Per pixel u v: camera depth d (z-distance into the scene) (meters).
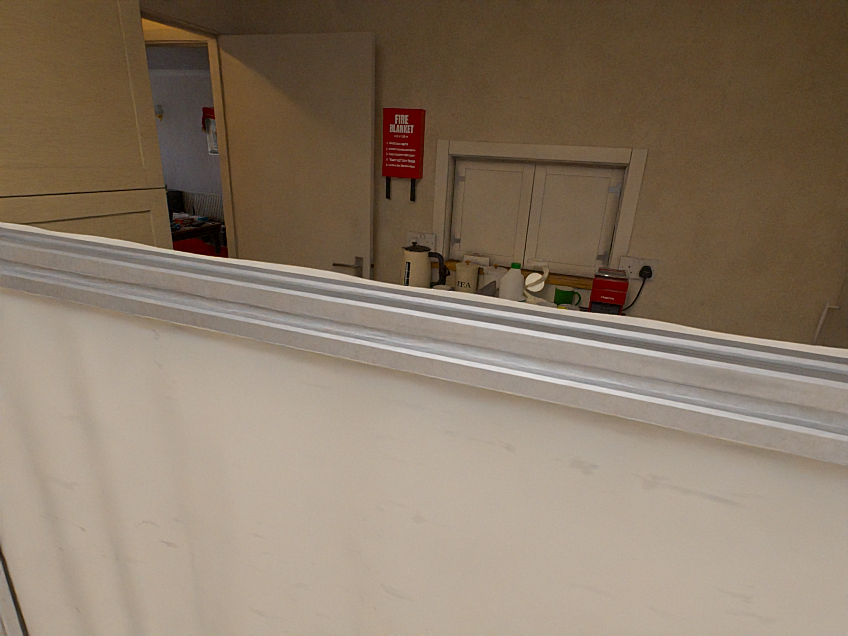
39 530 0.459
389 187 2.321
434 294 0.241
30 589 0.485
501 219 2.291
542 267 2.087
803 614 0.230
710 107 1.815
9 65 1.075
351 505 0.310
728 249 1.931
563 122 2.006
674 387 0.185
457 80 2.107
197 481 0.350
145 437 0.362
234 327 0.244
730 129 1.814
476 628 0.300
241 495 0.333
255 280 0.239
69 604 0.484
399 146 2.235
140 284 0.260
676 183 1.927
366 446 0.286
